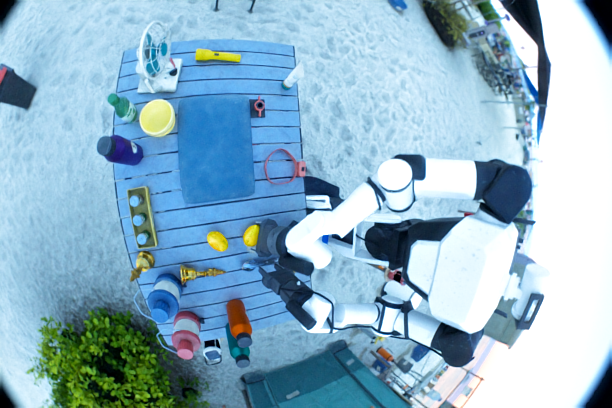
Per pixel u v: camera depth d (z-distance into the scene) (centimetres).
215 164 58.8
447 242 35.0
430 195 38.7
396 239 54.2
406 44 193.5
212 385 138.9
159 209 55.2
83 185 84.0
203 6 97.0
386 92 181.8
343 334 198.5
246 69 60.5
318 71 147.4
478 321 26.4
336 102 158.0
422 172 36.4
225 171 60.6
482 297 26.2
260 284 73.0
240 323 55.1
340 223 44.1
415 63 202.7
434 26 227.3
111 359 61.0
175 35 95.2
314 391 134.2
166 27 30.6
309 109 148.8
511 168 23.2
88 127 79.8
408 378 355.3
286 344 167.8
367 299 204.9
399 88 190.4
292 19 130.0
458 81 269.3
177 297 51.0
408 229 50.9
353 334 206.2
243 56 59.1
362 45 163.2
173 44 47.2
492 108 410.6
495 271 25.0
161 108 50.1
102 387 39.5
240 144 61.5
